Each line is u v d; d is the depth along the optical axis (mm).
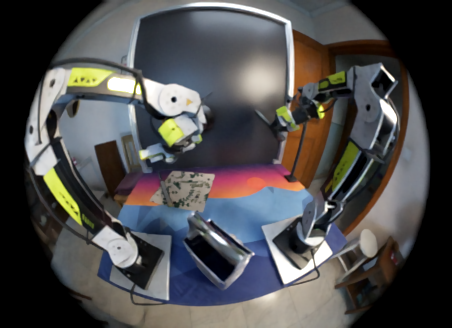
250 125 616
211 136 613
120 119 851
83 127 687
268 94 538
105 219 123
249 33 340
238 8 220
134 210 368
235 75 469
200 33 317
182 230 333
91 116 684
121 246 130
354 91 84
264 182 574
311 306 244
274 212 406
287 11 392
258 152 711
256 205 442
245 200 468
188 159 656
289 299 387
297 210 402
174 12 195
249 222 373
